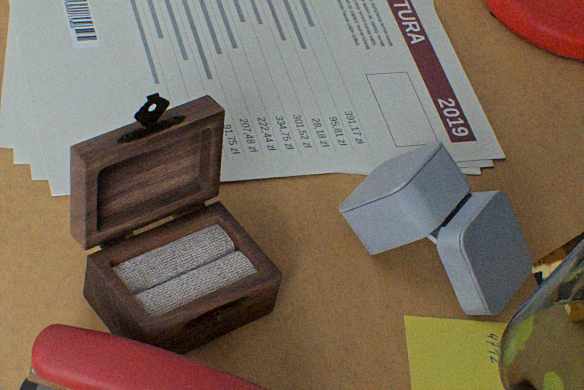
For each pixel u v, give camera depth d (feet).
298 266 3.088
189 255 2.925
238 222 3.138
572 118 3.527
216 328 2.903
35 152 3.159
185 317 2.809
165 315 2.804
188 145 2.929
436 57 3.569
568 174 3.401
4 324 2.867
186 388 2.623
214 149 2.929
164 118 2.839
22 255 2.984
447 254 2.995
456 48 3.619
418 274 3.129
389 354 2.979
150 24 3.475
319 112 3.379
